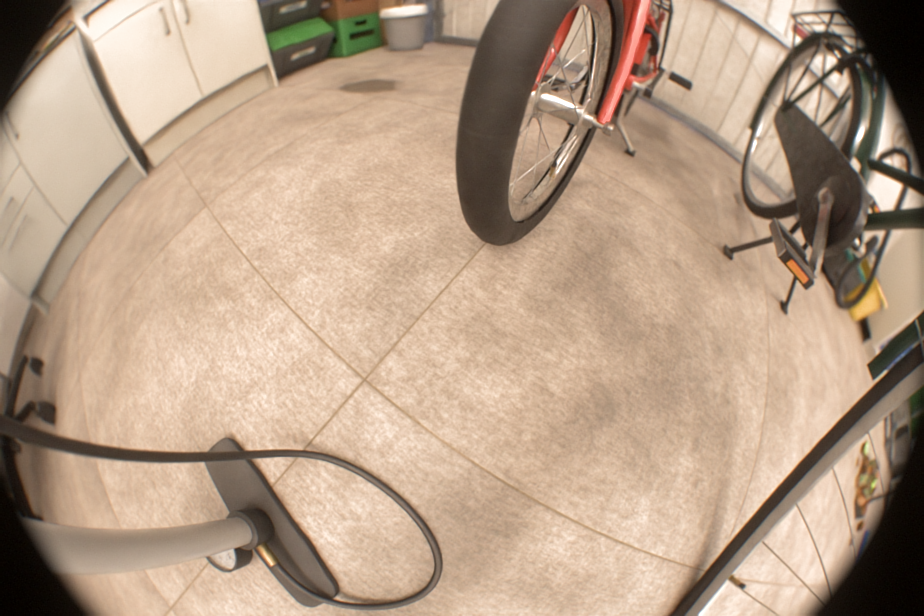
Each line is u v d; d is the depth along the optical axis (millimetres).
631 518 219
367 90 781
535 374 319
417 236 423
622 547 200
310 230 433
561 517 232
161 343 317
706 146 762
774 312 358
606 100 244
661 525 206
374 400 302
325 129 629
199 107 718
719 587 92
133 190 625
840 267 335
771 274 416
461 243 417
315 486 246
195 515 192
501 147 179
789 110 225
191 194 527
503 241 320
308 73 1036
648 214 474
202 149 678
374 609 163
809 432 201
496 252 410
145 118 489
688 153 676
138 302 356
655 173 564
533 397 305
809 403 235
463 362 327
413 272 390
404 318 355
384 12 925
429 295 372
